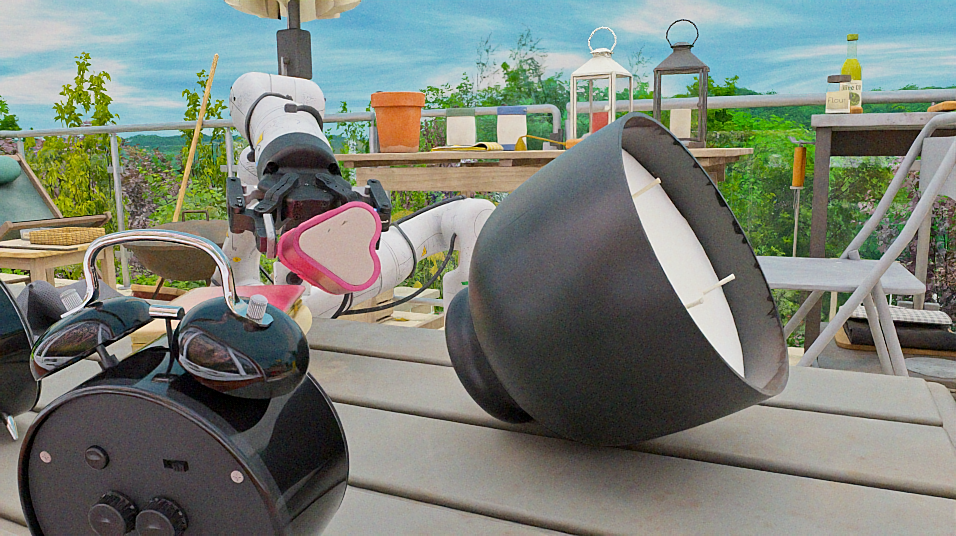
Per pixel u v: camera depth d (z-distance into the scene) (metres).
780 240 21.787
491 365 0.374
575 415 0.350
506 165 1.620
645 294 0.306
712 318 0.401
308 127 0.693
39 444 0.227
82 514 0.232
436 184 1.704
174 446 0.215
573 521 0.319
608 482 0.355
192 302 0.548
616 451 0.391
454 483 0.357
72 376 0.539
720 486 0.348
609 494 0.343
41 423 0.229
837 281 1.428
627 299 0.311
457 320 0.415
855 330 2.004
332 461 0.249
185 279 2.998
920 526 0.305
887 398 0.463
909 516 0.314
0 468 0.378
